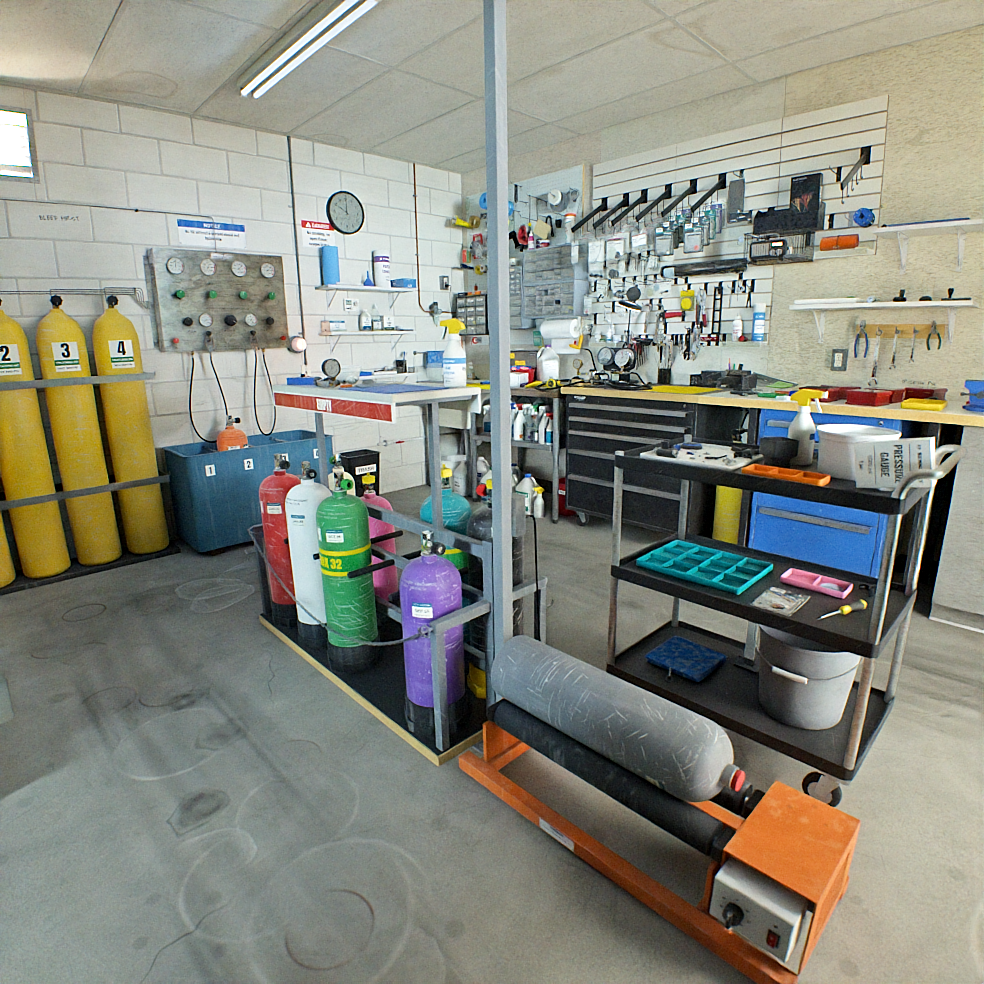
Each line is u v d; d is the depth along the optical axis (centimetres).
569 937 116.3
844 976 104.8
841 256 289.7
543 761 169.4
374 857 136.9
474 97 322.9
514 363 442.2
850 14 229.7
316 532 217.7
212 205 352.0
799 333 314.0
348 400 181.2
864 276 285.5
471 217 467.0
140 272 331.5
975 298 253.8
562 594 283.2
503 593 167.5
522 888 128.1
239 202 362.8
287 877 131.0
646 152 355.4
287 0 220.3
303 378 213.8
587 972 109.0
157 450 355.7
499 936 116.9
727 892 105.1
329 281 403.3
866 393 245.5
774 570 178.5
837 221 287.6
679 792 119.8
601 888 127.5
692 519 321.3
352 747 176.5
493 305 148.6
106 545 320.1
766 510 282.8
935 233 256.1
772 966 103.0
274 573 233.1
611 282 392.6
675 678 183.6
